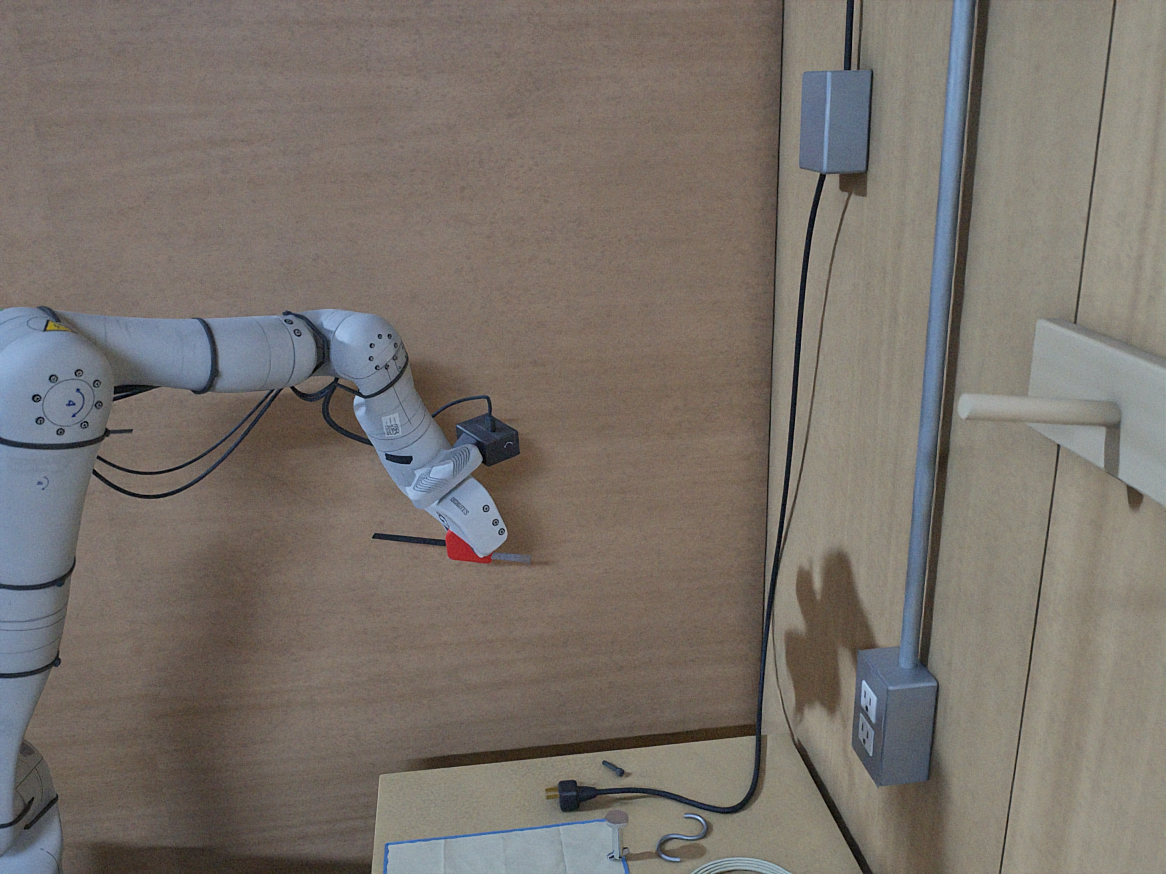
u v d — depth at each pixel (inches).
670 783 51.20
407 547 55.89
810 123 41.79
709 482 57.03
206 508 53.68
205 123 47.67
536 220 51.14
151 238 48.99
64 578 33.17
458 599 57.31
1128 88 24.92
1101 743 27.88
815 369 48.67
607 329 53.43
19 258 48.47
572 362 53.76
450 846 47.30
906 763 38.66
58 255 48.67
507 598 57.69
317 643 57.04
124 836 59.42
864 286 42.14
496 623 58.10
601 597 58.45
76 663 55.53
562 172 50.56
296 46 47.12
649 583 58.57
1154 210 24.32
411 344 52.33
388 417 42.01
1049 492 29.66
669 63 49.56
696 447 56.24
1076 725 29.03
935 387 34.93
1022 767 32.14
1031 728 31.47
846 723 47.69
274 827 60.55
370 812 61.09
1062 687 29.63
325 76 47.71
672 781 51.35
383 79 48.09
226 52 46.81
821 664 50.66
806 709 53.48
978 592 34.29
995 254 31.73
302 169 48.90
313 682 57.79
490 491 55.48
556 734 61.03
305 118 48.18
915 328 37.70
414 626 57.49
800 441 51.57
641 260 52.50
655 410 55.23
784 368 53.32
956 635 36.08
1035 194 29.30
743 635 60.52
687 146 50.95
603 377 54.25
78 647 55.24
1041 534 30.23
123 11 45.69
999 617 33.00
